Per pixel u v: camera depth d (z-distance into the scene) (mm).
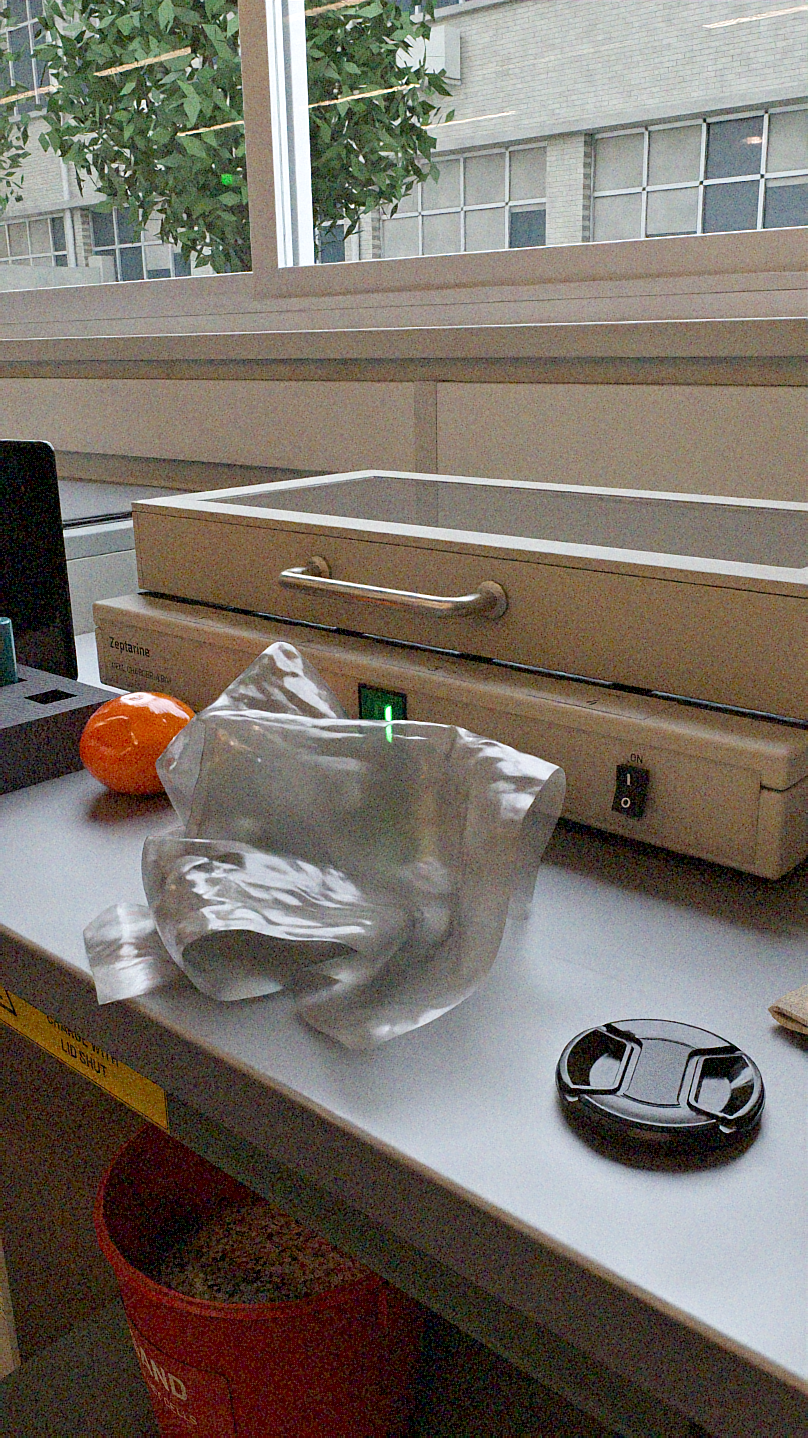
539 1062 372
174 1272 906
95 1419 951
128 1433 938
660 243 920
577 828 547
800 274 846
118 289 1424
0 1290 1193
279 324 1204
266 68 1145
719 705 514
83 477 1385
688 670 515
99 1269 1130
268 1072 369
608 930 453
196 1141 453
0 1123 1014
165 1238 954
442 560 593
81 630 981
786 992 408
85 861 523
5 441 761
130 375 1281
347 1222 399
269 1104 368
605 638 540
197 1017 400
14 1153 1031
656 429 851
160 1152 948
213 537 709
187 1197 973
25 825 563
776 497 804
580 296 968
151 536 750
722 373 834
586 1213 307
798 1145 331
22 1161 1039
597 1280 290
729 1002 402
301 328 1185
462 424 966
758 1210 307
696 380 849
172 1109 459
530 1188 317
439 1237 327
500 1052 377
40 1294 1083
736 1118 329
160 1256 949
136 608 725
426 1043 383
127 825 561
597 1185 317
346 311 1140
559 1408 952
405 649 617
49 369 1379
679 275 916
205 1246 925
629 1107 335
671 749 487
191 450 1203
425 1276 377
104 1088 492
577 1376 341
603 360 895
